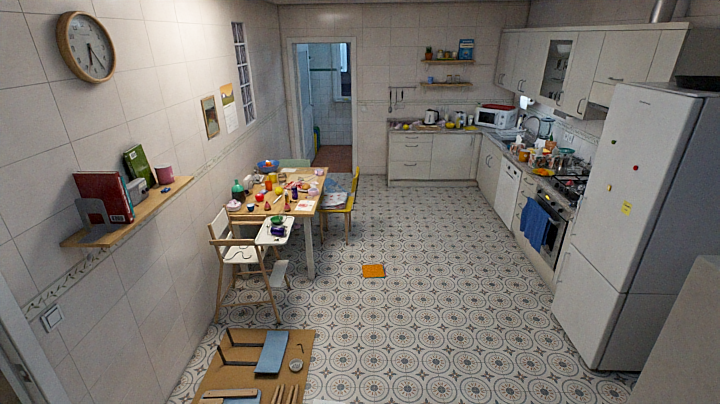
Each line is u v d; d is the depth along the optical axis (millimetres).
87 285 1661
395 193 5326
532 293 3251
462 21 5005
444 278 3465
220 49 3121
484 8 4927
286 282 3320
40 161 1421
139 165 1962
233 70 3421
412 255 3830
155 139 2182
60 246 1513
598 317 2367
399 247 3977
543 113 4497
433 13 4974
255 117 4135
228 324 2942
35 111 1398
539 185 3332
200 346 2737
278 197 3370
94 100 1697
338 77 7103
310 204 3255
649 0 2798
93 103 1691
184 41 2517
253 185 3641
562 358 2600
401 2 4913
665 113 1840
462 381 2437
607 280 2302
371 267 3630
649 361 252
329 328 2890
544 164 3608
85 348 1652
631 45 2537
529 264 3659
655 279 2124
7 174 1292
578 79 3180
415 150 5241
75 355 1596
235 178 3487
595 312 2399
